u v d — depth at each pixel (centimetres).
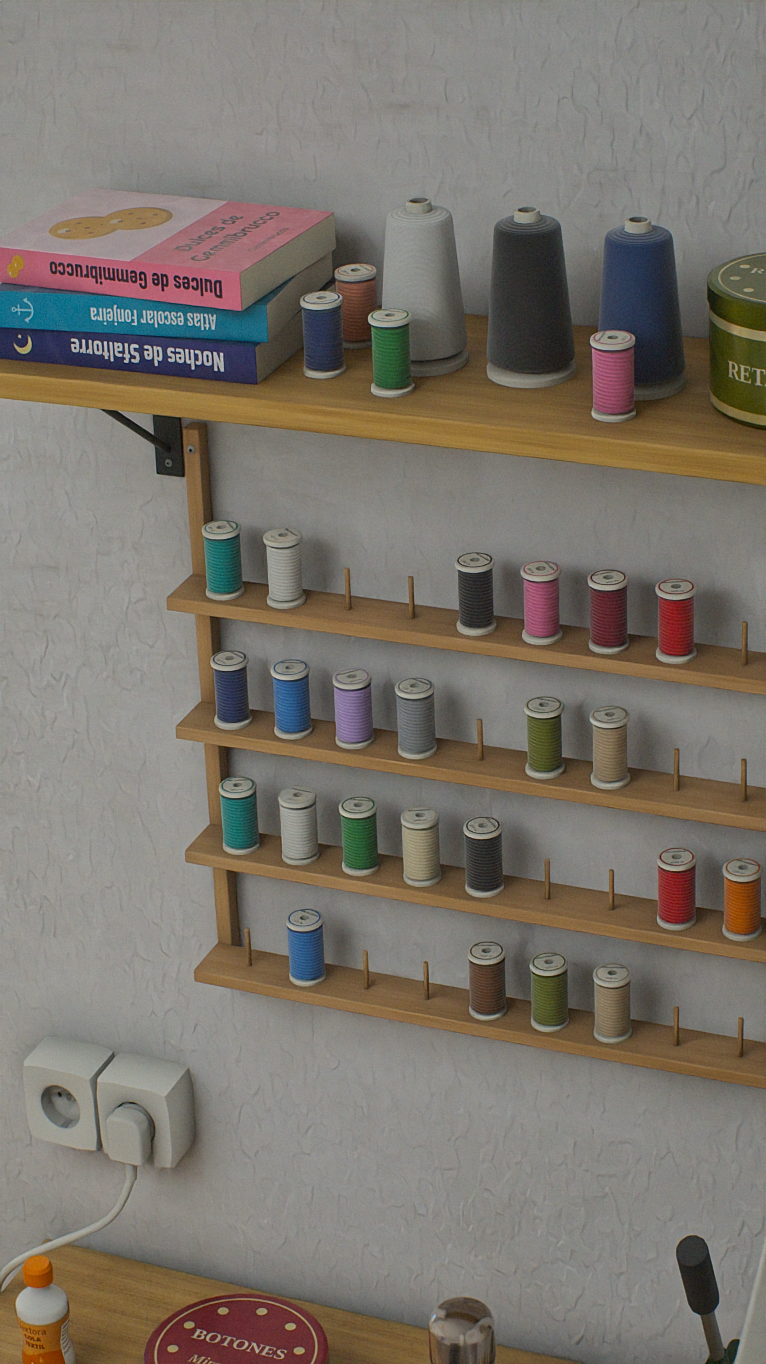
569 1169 239.8
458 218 213.5
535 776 221.3
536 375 201.8
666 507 215.2
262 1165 252.4
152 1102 248.9
